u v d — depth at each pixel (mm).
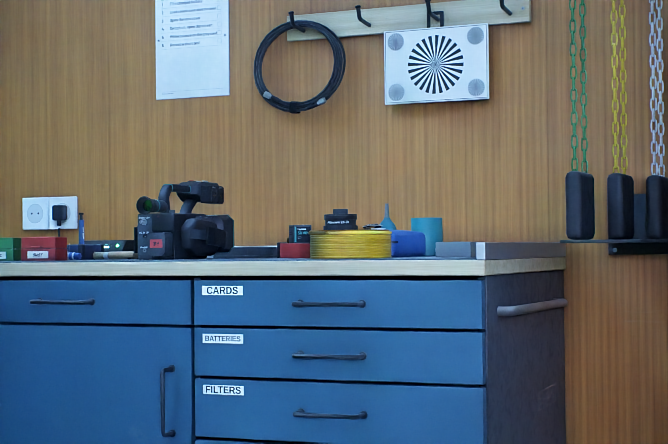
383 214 3126
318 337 2531
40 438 2786
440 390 2431
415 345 2451
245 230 3273
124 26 3422
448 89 3025
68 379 2759
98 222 3446
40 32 3527
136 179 3402
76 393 2751
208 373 2626
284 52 3236
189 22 3340
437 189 3072
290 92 3228
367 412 2488
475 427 2403
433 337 2437
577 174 2526
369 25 3120
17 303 2814
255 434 2582
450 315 2425
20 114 3550
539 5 2980
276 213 3239
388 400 2471
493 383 2445
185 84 3343
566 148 2951
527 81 2989
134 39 3409
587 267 2929
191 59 3337
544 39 2975
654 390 2867
